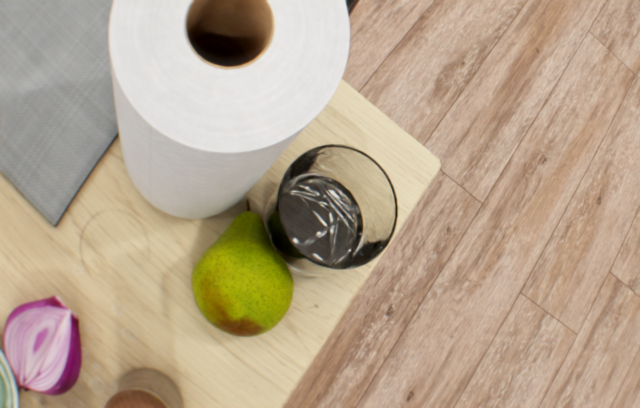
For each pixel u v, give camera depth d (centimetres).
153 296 43.8
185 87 27.1
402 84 142.2
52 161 41.6
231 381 45.0
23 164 40.1
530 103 156.5
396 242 132.4
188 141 26.7
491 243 142.2
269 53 29.5
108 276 42.4
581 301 148.9
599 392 144.8
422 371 127.4
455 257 137.5
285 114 29.3
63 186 41.6
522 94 156.1
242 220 45.8
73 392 38.2
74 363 35.2
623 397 147.4
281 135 29.0
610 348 149.3
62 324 36.0
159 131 26.1
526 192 149.6
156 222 45.5
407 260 132.4
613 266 155.5
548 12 166.6
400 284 130.4
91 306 41.0
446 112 145.5
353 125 55.4
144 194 43.5
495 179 146.8
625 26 178.5
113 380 40.3
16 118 40.5
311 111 30.0
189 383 43.3
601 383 145.7
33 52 42.3
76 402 38.1
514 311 140.4
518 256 144.4
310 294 49.9
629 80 173.6
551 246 149.0
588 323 148.2
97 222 43.0
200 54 37.0
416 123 141.4
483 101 150.6
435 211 138.1
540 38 163.1
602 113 166.0
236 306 40.4
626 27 178.5
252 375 45.9
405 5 147.7
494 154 148.3
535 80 158.9
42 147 41.3
